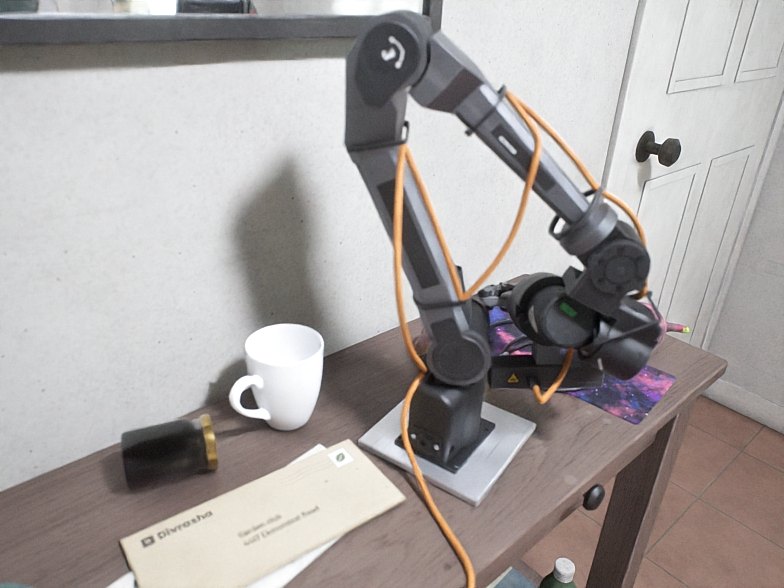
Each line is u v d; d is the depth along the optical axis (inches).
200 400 28.70
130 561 20.37
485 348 22.89
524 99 36.58
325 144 28.04
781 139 69.24
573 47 37.92
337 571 20.70
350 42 26.90
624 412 29.13
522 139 19.99
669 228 58.10
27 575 20.05
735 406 81.35
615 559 39.99
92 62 20.42
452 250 37.36
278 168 26.83
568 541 61.14
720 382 81.99
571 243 21.35
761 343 77.05
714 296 75.75
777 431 78.19
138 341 25.40
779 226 71.85
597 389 30.71
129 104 21.70
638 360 22.79
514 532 22.51
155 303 25.27
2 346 21.87
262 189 26.68
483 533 22.41
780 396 77.10
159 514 22.52
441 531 22.40
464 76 18.83
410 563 21.11
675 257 61.96
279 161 26.73
